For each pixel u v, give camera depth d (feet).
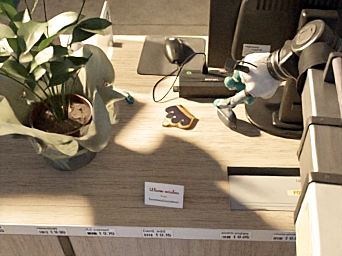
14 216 2.910
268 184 3.064
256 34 3.058
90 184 3.092
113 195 3.020
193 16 10.568
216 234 2.852
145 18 10.541
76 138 2.631
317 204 1.496
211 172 3.150
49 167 3.211
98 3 11.103
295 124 3.375
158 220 2.868
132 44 4.335
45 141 2.817
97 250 3.190
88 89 3.140
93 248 3.171
